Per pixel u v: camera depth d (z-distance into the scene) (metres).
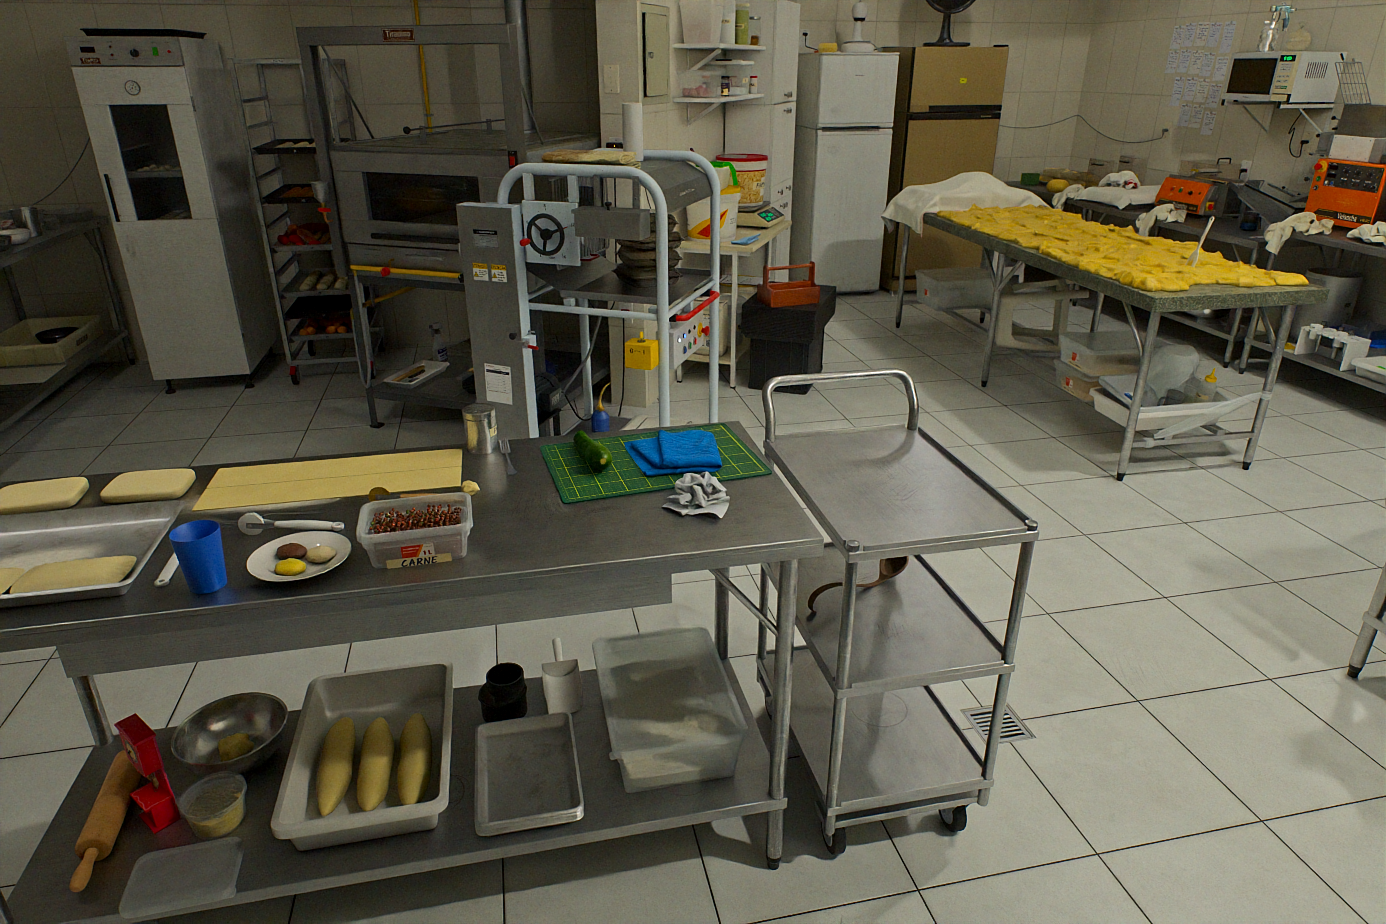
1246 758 2.321
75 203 5.040
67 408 4.689
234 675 2.640
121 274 5.236
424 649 2.756
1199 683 2.602
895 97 6.574
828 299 4.915
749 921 1.881
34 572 1.474
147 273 4.574
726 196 4.622
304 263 5.431
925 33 6.890
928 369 5.276
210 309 4.709
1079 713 2.483
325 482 1.829
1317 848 2.055
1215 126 6.032
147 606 1.416
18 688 2.586
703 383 5.048
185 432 4.382
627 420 3.932
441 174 3.711
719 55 5.066
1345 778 2.256
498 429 3.383
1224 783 2.241
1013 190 5.468
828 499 1.850
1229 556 3.273
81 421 4.518
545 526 1.660
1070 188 6.585
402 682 2.177
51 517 1.641
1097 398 4.000
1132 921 1.881
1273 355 3.754
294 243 4.911
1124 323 6.206
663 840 2.078
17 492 1.740
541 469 1.894
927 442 2.128
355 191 3.880
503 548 1.585
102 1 4.697
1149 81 6.592
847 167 6.478
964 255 6.918
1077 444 4.236
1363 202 4.559
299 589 1.462
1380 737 2.393
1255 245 4.958
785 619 1.716
